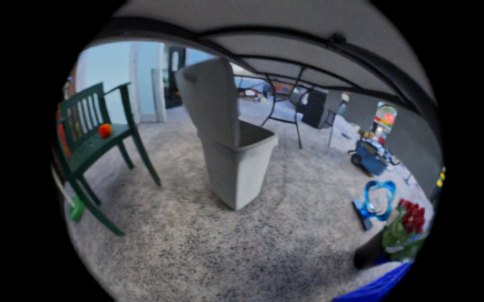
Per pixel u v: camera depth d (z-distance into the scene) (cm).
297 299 19.2
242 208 58.7
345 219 51.5
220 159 39.8
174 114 193.9
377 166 77.5
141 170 67.8
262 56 39.7
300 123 215.5
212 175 52.7
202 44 21.1
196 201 58.1
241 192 47.1
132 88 114.6
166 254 30.7
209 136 35.4
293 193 70.1
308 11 6.2
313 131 185.8
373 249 19.4
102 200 33.9
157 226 40.2
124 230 29.7
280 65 53.4
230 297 21.4
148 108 142.9
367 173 95.8
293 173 86.8
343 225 48.2
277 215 56.5
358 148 101.2
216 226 48.3
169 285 19.1
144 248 28.3
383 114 343.9
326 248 38.6
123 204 41.1
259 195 67.1
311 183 78.8
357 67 17.4
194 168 79.7
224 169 41.3
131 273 13.9
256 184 54.2
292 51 27.3
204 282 25.3
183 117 177.9
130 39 5.4
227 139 28.5
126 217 36.0
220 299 20.0
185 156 90.0
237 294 22.9
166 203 52.5
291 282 27.0
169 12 5.5
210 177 57.0
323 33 10.9
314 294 19.4
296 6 6.0
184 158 87.7
